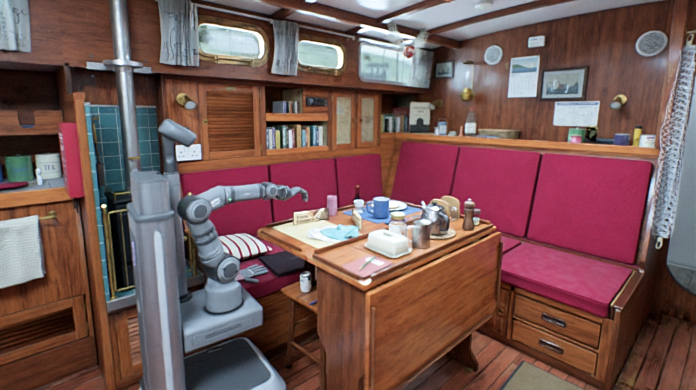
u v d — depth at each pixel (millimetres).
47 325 1627
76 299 1681
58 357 1662
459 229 1612
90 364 1753
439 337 1378
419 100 3475
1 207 1453
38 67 1751
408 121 3495
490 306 1664
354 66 2719
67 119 1695
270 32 2217
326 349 1334
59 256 1619
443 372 1744
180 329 1181
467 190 2665
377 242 1337
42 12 1503
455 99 3191
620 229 1986
